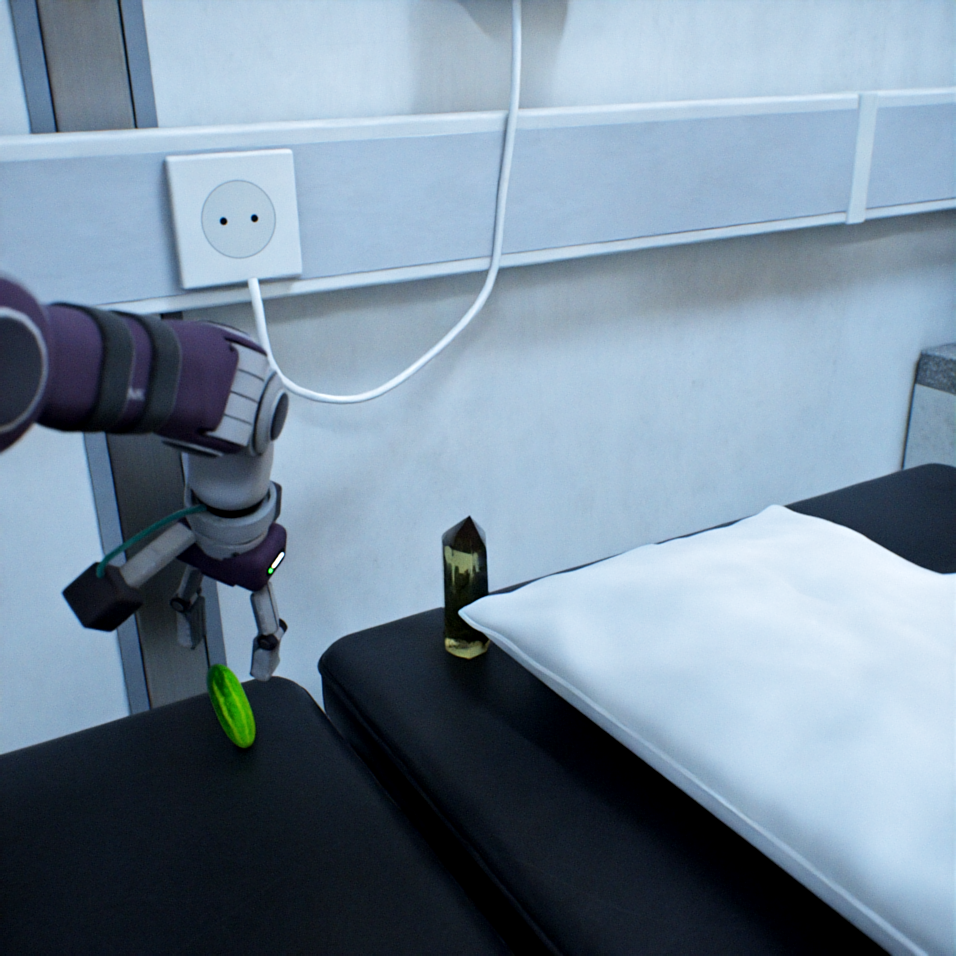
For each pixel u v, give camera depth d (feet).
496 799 1.951
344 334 2.691
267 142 2.280
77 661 2.607
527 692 2.270
